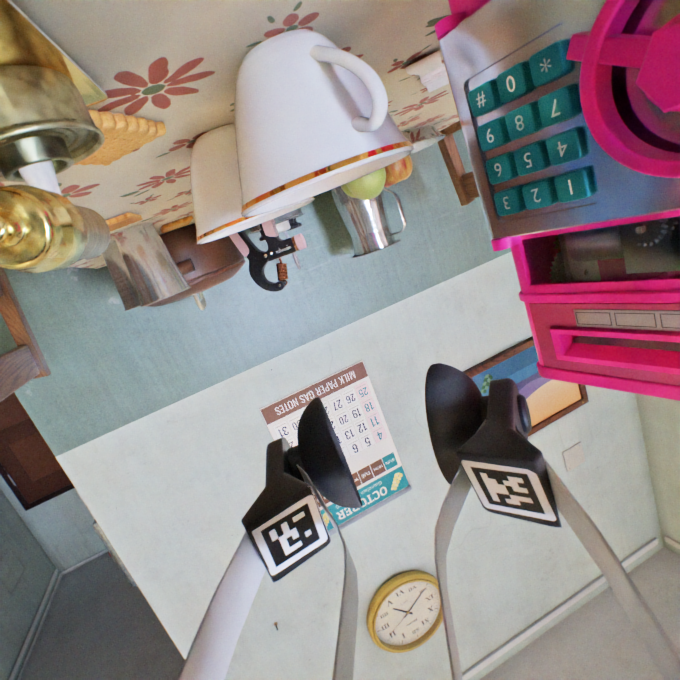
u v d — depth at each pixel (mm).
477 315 1440
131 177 336
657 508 1894
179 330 1151
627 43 115
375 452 1399
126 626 2700
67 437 1108
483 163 182
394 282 1325
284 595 1385
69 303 1060
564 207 163
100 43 148
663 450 1733
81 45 145
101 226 160
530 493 102
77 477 1132
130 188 370
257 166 195
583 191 151
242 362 1218
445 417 126
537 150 158
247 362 1223
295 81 184
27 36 123
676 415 1612
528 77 151
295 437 1303
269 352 1238
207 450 1228
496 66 160
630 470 1804
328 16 192
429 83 370
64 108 142
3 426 3200
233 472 1263
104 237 162
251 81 192
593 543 85
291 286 1226
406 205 1295
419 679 1626
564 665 1667
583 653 1682
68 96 145
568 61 140
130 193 388
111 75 172
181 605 1281
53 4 121
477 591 1645
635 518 1865
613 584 80
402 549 1502
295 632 1420
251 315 1204
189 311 1151
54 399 1084
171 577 1257
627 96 130
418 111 539
